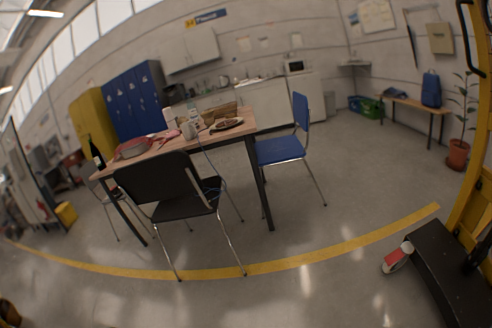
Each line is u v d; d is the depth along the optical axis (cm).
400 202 104.6
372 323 48.5
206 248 120.8
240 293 84.8
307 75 261.0
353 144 200.7
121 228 161.2
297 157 114.9
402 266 66.2
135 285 95.5
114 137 320.0
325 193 141.6
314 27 272.9
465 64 71.5
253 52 297.0
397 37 155.8
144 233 148.1
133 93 269.6
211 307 79.0
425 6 82.1
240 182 191.0
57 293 75.3
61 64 258.0
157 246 130.3
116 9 228.9
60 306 63.6
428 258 48.7
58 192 394.1
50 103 293.9
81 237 155.6
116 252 128.3
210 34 253.0
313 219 121.3
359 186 135.7
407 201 102.3
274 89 272.1
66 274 99.6
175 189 75.6
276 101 280.5
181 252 121.0
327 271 83.5
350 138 216.6
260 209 146.2
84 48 255.7
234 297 83.1
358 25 225.0
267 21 269.7
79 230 170.6
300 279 84.4
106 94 264.2
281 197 152.9
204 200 79.1
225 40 285.0
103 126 288.9
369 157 167.4
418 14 99.6
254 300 79.4
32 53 204.8
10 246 138.8
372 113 250.1
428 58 121.1
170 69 275.5
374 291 62.5
